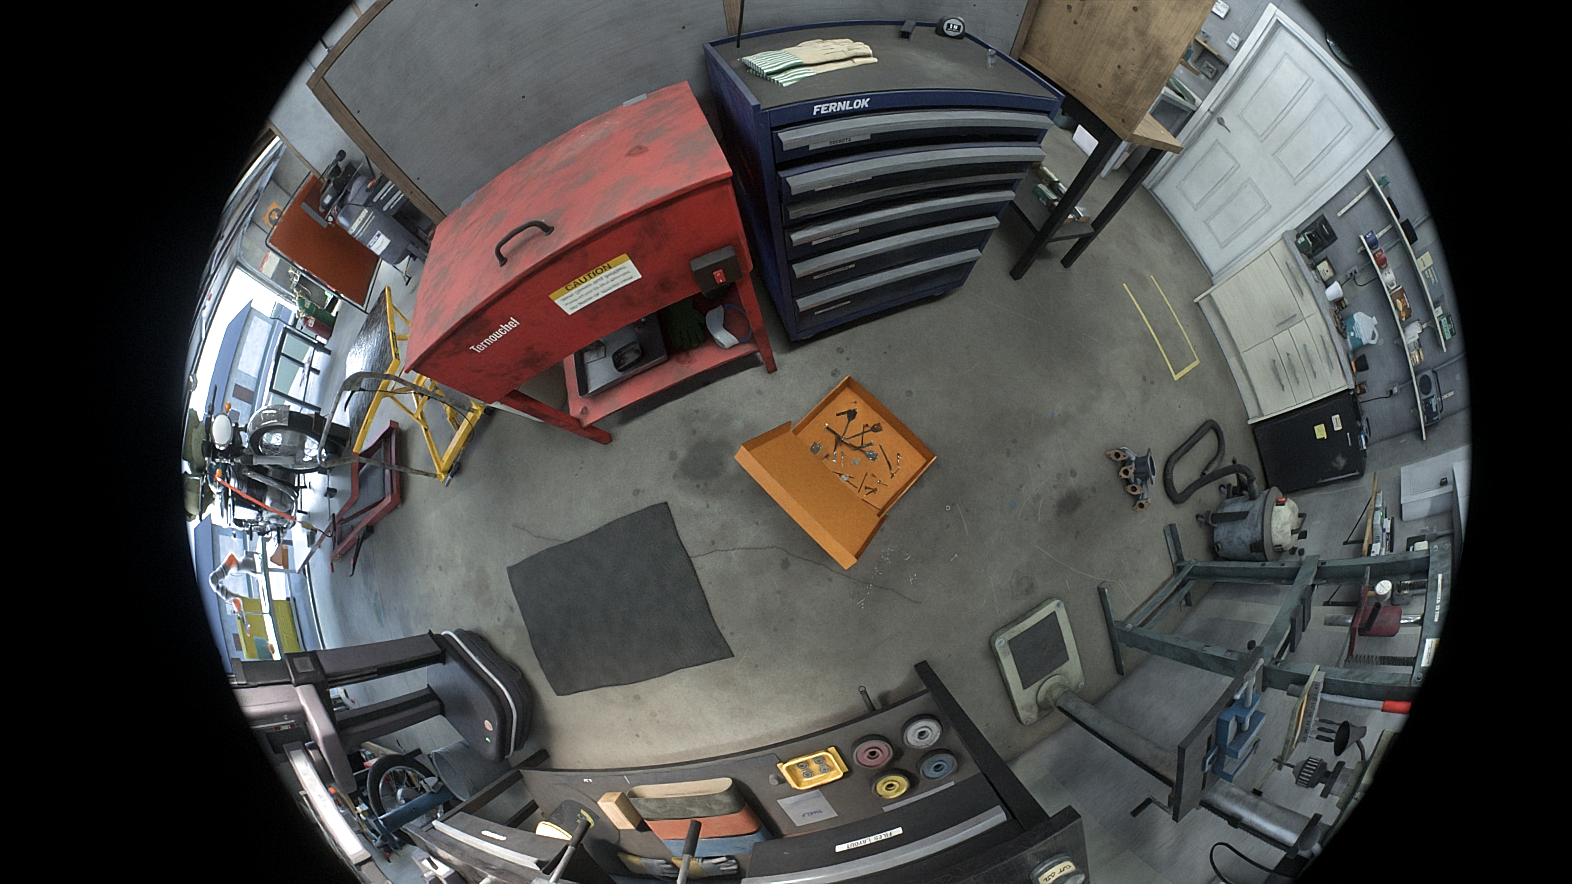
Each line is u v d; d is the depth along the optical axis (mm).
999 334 1381
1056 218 1035
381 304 742
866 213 730
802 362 1340
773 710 1073
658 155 482
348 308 1559
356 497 743
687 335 1113
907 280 1110
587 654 1083
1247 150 735
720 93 558
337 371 1380
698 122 504
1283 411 1022
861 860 338
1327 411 675
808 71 440
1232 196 1072
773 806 797
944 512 1231
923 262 1026
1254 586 852
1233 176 972
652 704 1059
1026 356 1363
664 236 542
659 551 1185
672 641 1116
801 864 367
